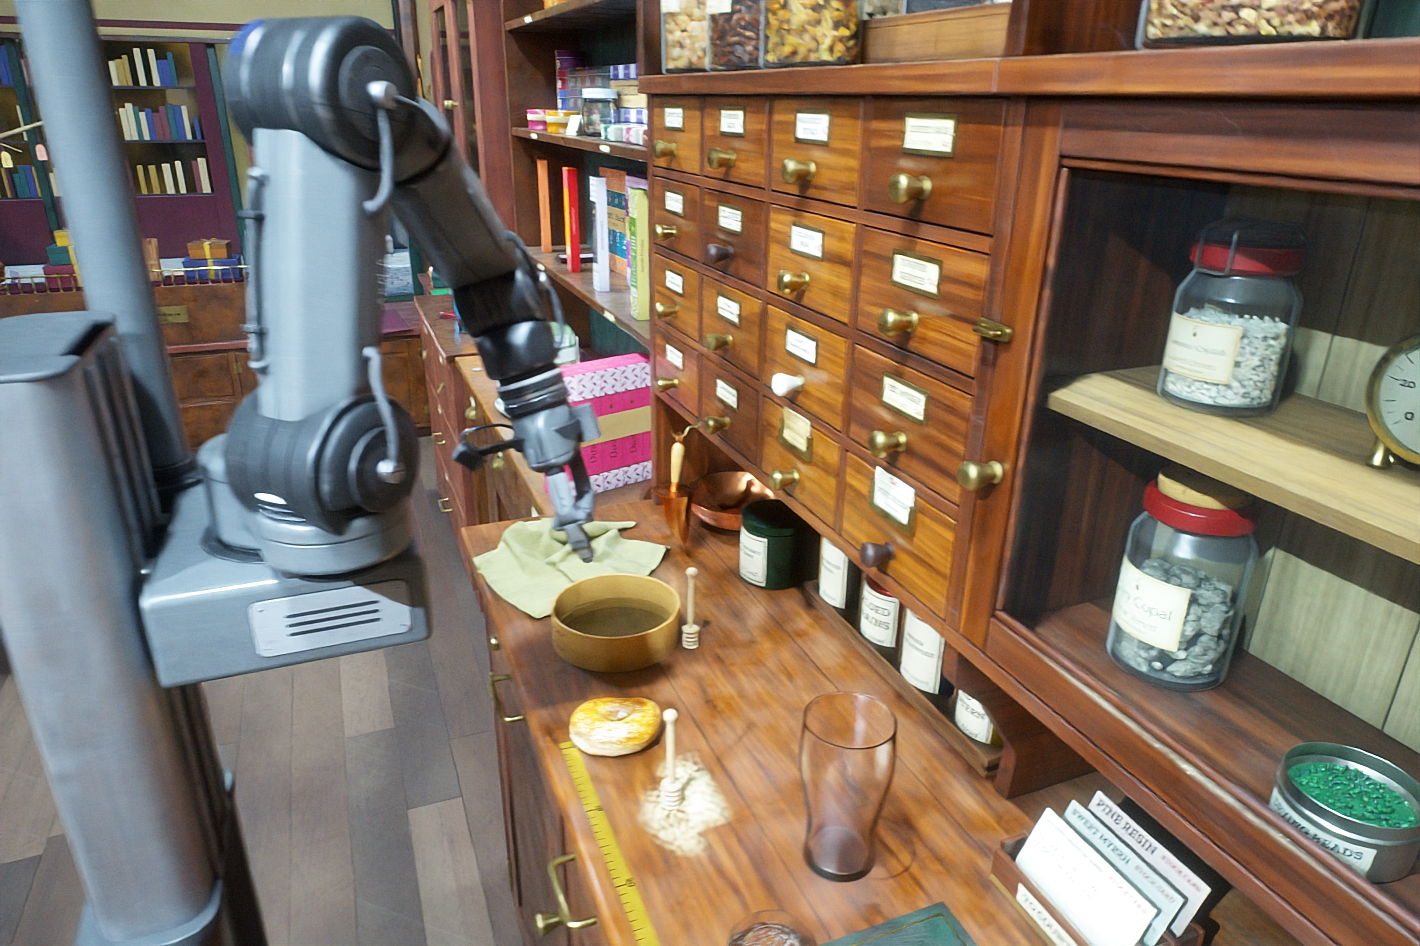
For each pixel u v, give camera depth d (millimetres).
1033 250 655
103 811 705
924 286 780
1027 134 645
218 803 879
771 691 1085
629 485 1759
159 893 747
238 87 557
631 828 879
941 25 872
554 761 966
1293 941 768
